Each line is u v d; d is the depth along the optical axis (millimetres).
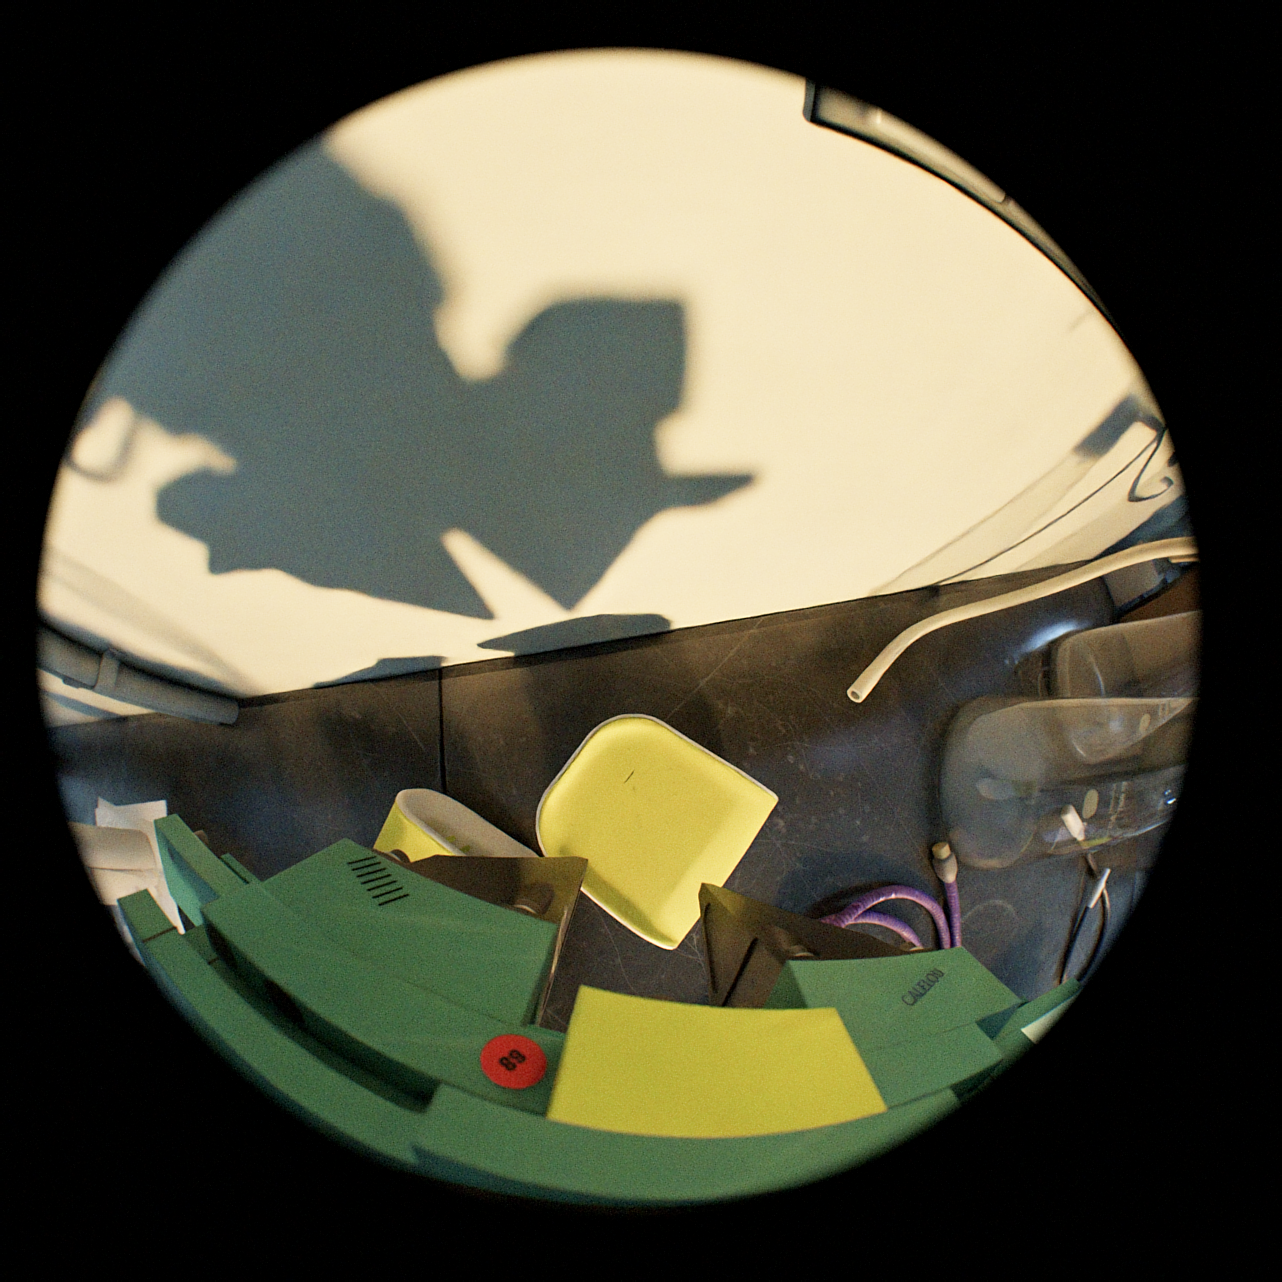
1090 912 113
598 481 97
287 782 190
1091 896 115
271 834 176
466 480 87
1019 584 233
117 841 112
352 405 58
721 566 157
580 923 165
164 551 67
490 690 213
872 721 200
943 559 187
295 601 117
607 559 137
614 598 170
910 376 67
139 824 158
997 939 134
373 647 174
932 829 172
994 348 53
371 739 202
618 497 105
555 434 79
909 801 180
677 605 191
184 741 196
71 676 66
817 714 203
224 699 194
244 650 143
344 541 95
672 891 128
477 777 195
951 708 199
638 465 93
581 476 94
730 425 83
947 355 59
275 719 206
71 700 126
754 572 168
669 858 133
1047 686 198
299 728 204
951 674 208
